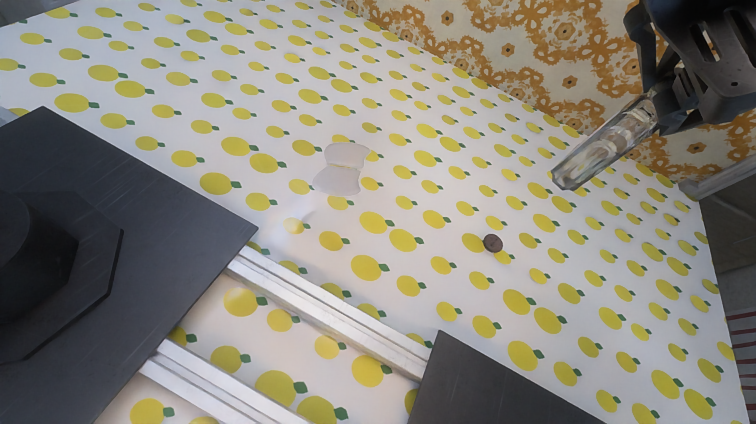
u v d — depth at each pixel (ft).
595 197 2.400
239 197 1.662
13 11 3.725
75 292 1.117
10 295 0.969
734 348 2.951
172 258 1.282
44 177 1.322
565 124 2.828
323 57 2.457
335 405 1.289
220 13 2.421
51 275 1.052
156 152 1.678
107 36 2.014
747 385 2.657
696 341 1.925
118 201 1.347
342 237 1.692
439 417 1.225
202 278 1.272
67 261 1.131
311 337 1.398
